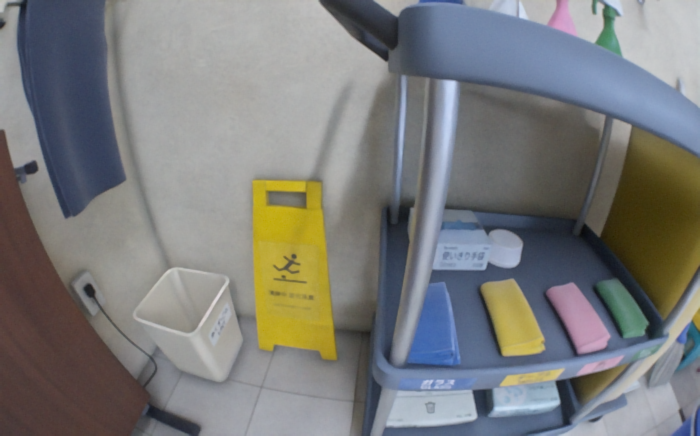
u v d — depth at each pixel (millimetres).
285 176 731
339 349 942
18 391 196
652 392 510
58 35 284
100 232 644
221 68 595
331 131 655
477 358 352
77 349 382
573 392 550
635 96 118
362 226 780
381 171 692
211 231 861
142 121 685
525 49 127
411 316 265
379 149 663
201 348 675
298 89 610
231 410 714
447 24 130
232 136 688
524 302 396
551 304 425
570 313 370
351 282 891
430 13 130
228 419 685
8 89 252
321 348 884
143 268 844
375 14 172
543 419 514
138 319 645
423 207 207
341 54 558
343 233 799
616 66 113
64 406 299
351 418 715
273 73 595
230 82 613
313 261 777
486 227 663
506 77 140
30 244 292
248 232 841
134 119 683
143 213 838
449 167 190
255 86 614
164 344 702
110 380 460
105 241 665
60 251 493
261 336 902
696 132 105
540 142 586
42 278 317
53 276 345
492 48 132
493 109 570
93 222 615
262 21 529
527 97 538
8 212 239
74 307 393
